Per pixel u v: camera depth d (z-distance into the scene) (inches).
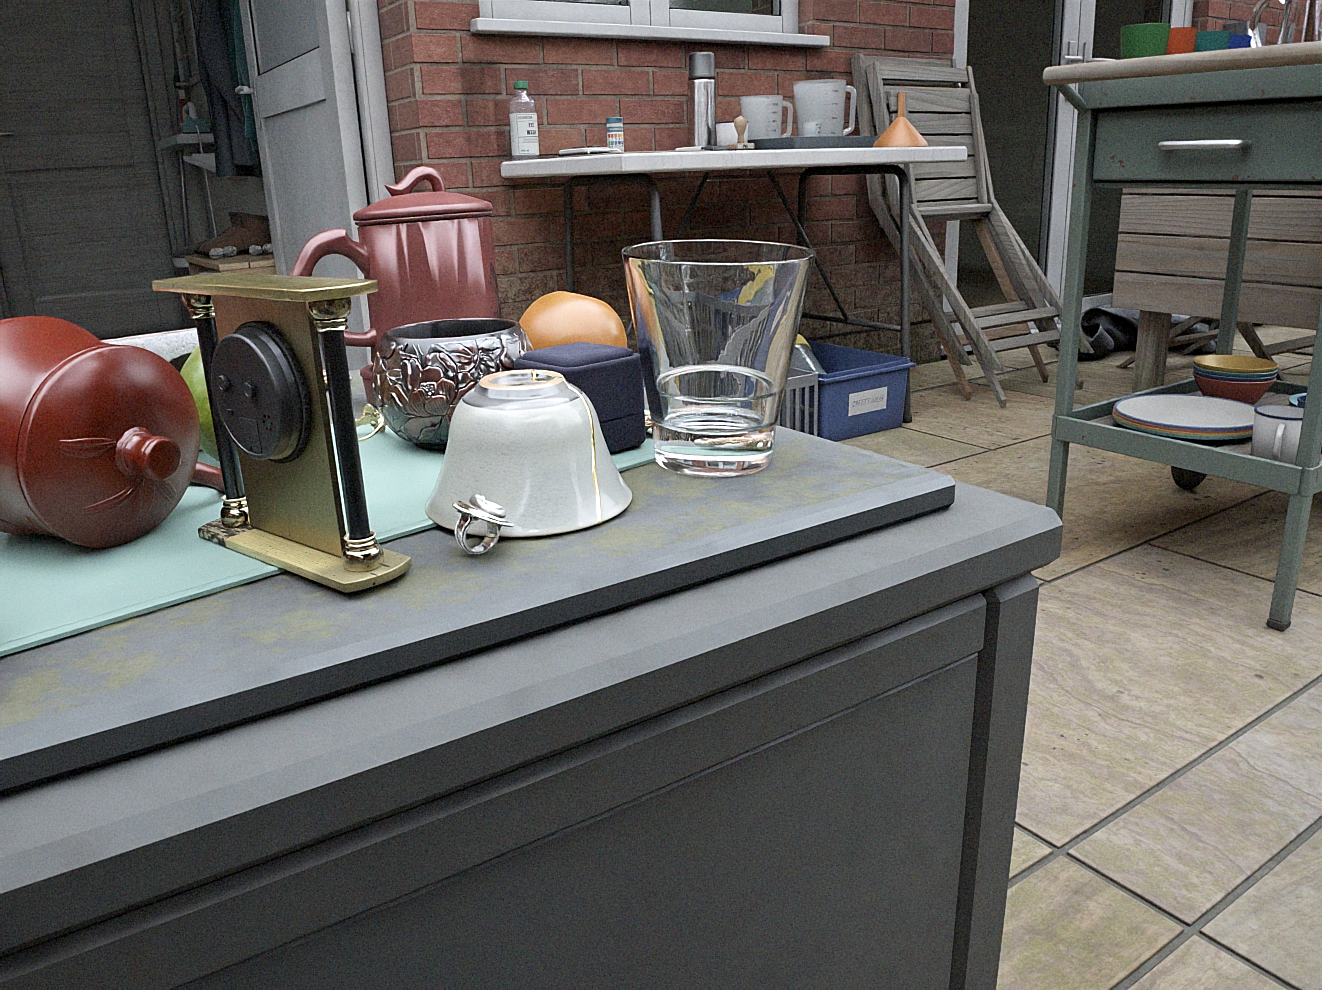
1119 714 51.01
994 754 18.59
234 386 14.00
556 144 102.59
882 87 118.39
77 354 14.42
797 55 116.65
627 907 14.39
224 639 12.47
